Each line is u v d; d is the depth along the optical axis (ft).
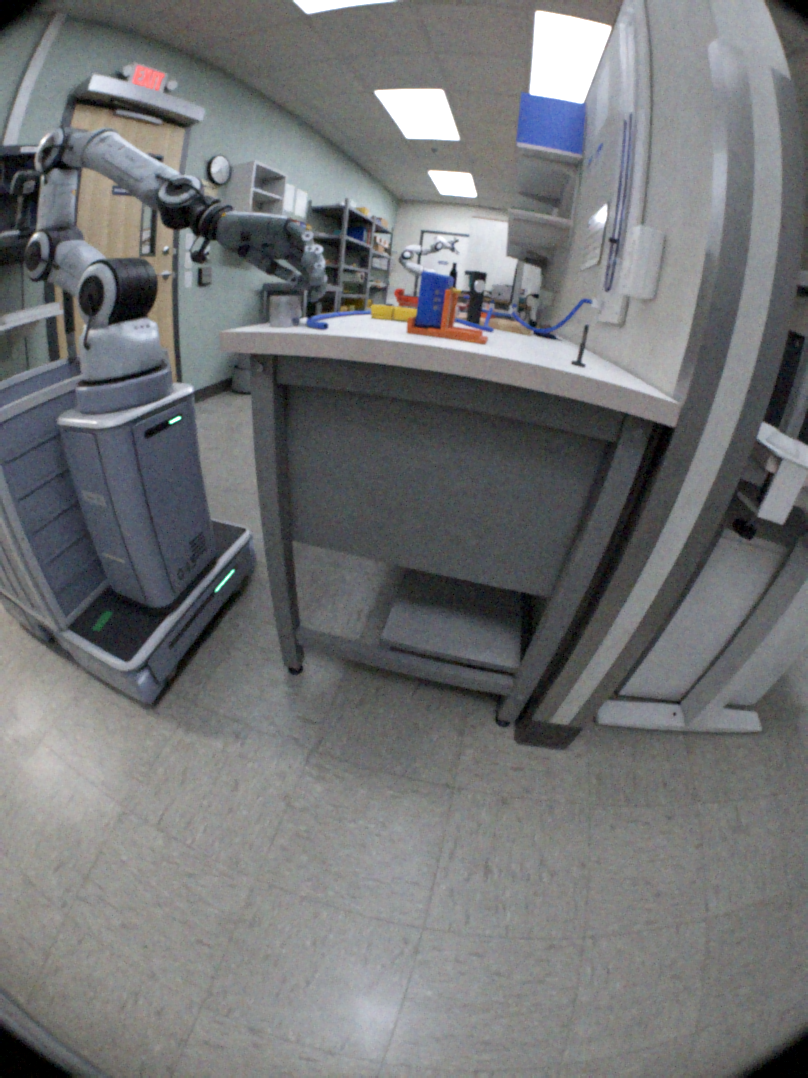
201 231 1.402
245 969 1.046
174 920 1.182
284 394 1.819
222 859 1.621
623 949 1.178
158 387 1.932
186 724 2.358
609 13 1.553
